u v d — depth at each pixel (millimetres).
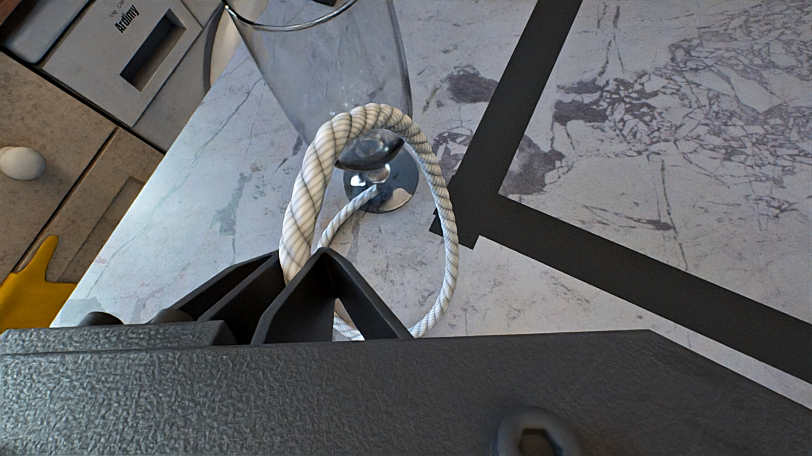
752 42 284
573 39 303
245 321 71
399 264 268
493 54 308
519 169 277
